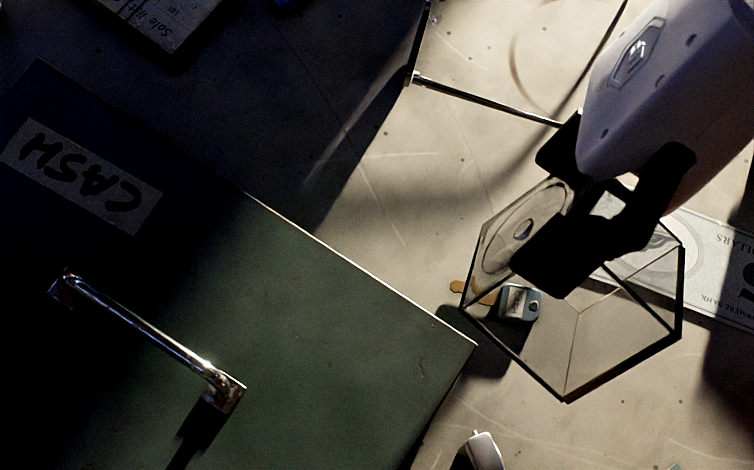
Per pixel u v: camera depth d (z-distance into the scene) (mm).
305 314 642
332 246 753
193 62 785
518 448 721
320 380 631
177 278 642
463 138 786
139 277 640
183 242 649
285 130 776
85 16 789
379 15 811
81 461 605
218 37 793
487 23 817
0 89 766
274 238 655
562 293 564
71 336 626
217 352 630
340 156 774
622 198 522
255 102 780
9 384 614
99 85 773
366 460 619
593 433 729
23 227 643
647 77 495
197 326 634
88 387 618
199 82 781
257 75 787
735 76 466
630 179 789
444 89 753
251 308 640
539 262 548
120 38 786
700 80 471
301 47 797
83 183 654
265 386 627
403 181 772
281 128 776
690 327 758
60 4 790
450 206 770
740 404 745
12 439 605
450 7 818
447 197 771
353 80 793
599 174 509
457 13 817
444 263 756
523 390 734
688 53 473
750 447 736
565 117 799
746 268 774
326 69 793
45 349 622
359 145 777
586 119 536
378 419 627
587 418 732
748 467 732
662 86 480
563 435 727
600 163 505
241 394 623
